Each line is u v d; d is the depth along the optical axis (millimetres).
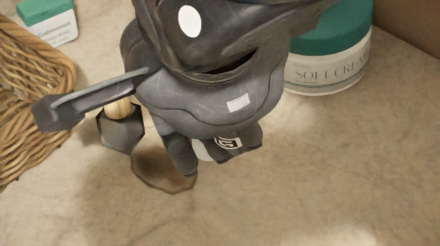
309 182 787
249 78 568
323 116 835
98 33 923
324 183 785
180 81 564
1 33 837
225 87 563
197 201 780
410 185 779
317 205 771
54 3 880
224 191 786
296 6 353
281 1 333
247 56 536
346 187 781
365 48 838
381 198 772
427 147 805
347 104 843
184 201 781
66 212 780
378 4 900
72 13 897
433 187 776
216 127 585
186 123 589
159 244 754
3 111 853
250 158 808
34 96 851
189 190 788
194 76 536
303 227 757
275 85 593
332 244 745
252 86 572
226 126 585
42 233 768
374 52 885
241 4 343
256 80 574
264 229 758
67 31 905
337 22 812
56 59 794
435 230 748
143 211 777
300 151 810
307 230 755
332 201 773
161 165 808
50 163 816
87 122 846
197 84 551
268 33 374
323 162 800
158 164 808
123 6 948
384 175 787
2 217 781
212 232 759
